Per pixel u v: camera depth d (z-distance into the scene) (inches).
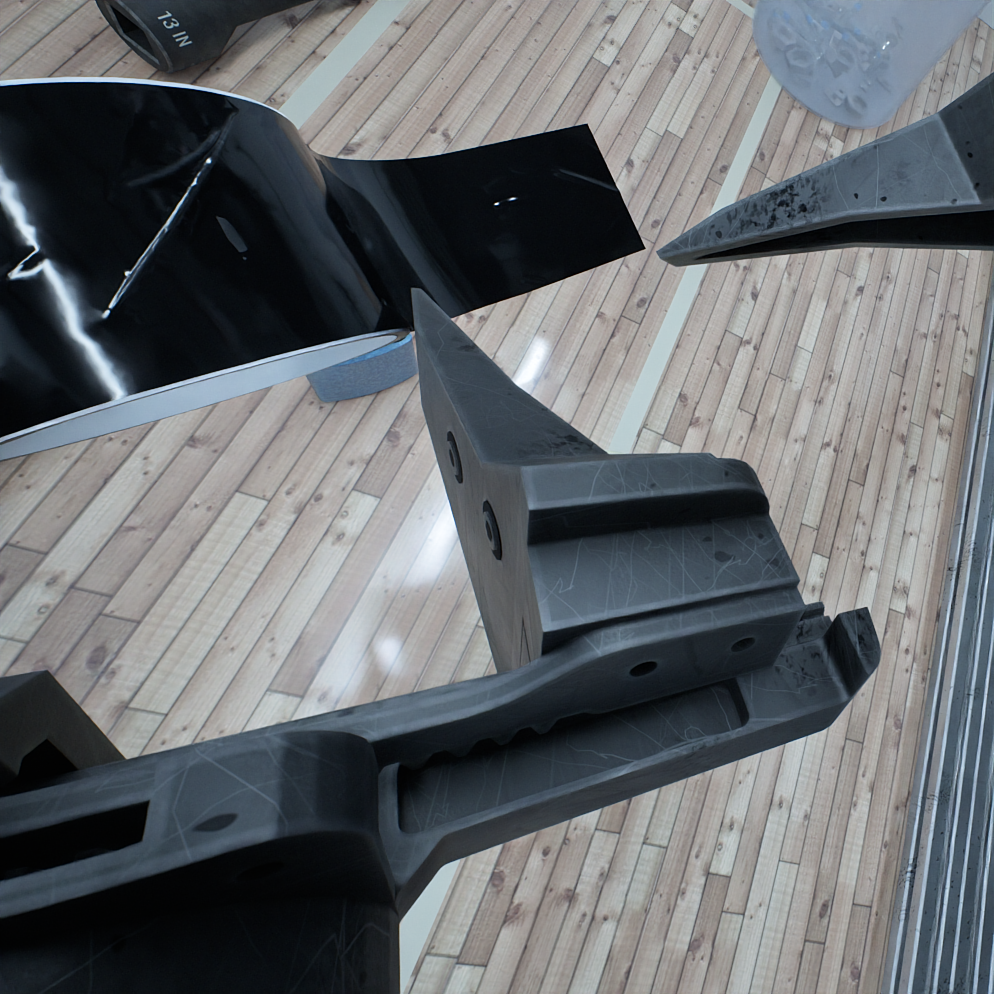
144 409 4.80
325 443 13.82
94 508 11.94
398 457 14.37
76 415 3.23
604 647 2.60
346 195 5.27
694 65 21.85
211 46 14.35
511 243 6.59
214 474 12.84
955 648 18.44
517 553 3.05
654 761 3.02
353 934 2.12
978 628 19.03
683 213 19.86
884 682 18.31
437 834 2.56
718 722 3.42
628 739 3.20
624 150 19.54
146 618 11.82
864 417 20.77
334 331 3.94
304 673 12.57
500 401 3.83
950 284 24.56
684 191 20.12
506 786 2.88
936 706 18.30
